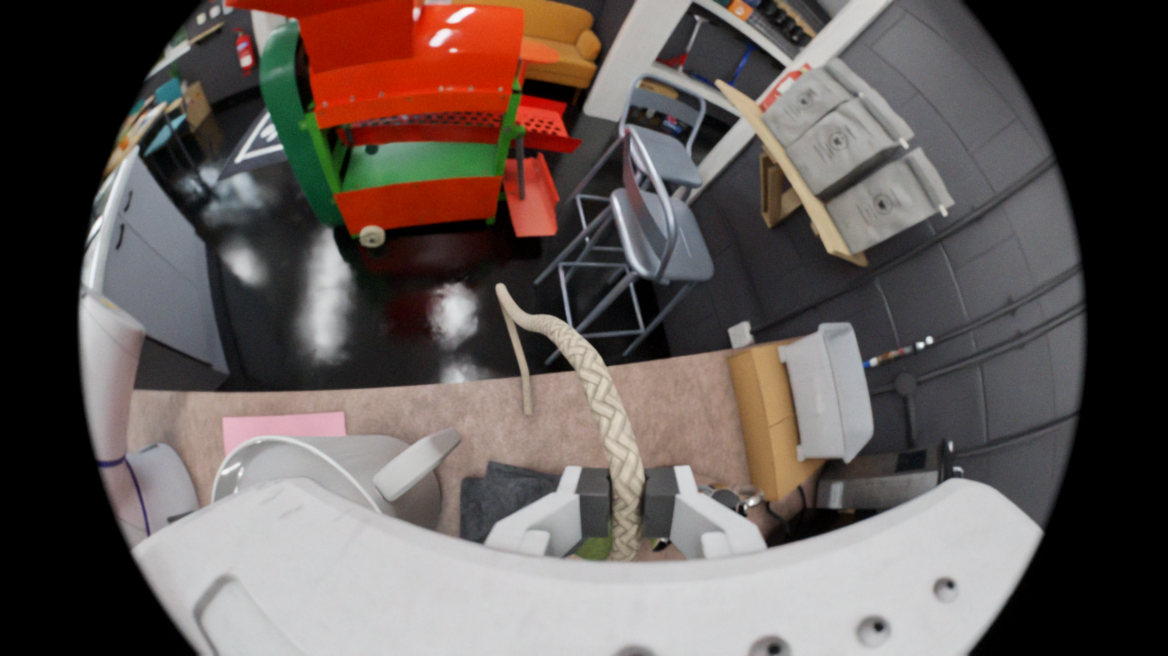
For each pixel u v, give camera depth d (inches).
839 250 18.28
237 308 32.42
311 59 14.35
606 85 74.10
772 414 17.65
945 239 13.15
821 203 20.72
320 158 27.18
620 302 62.86
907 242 17.51
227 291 31.74
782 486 16.11
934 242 14.18
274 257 38.49
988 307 9.28
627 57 64.17
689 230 33.80
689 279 31.30
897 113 13.72
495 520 11.41
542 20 62.64
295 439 3.93
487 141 41.72
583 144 77.73
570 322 45.20
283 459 4.13
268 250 38.09
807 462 17.74
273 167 41.78
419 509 6.75
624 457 3.15
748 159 35.85
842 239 19.95
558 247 62.08
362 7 11.81
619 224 30.23
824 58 18.30
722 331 45.63
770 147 21.28
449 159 43.95
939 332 14.94
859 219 17.88
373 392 12.39
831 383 22.09
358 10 11.91
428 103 28.11
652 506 2.84
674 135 100.38
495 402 14.53
